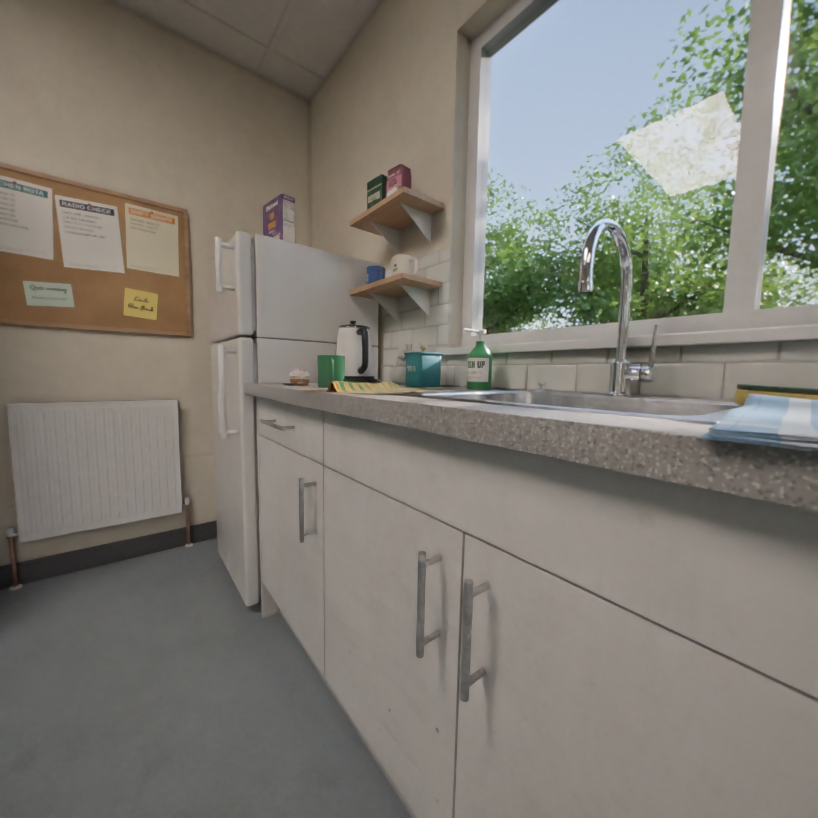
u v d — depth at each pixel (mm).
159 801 781
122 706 1002
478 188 1294
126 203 1664
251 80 1953
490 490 476
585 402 826
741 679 284
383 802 789
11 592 1499
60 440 1567
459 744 545
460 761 545
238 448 1354
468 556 513
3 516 1512
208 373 1950
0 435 1487
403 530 633
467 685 471
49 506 1561
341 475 809
